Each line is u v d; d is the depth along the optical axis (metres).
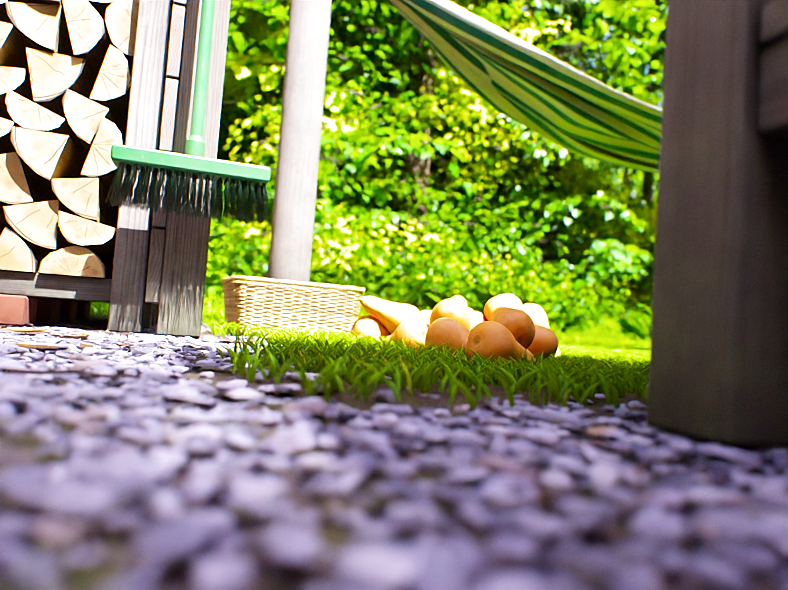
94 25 1.114
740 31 0.325
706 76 0.344
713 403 0.320
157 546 0.139
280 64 7.281
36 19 1.086
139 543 0.140
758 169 0.323
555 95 1.919
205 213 1.061
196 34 1.137
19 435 0.275
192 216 1.092
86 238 1.099
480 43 1.837
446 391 0.526
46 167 1.080
